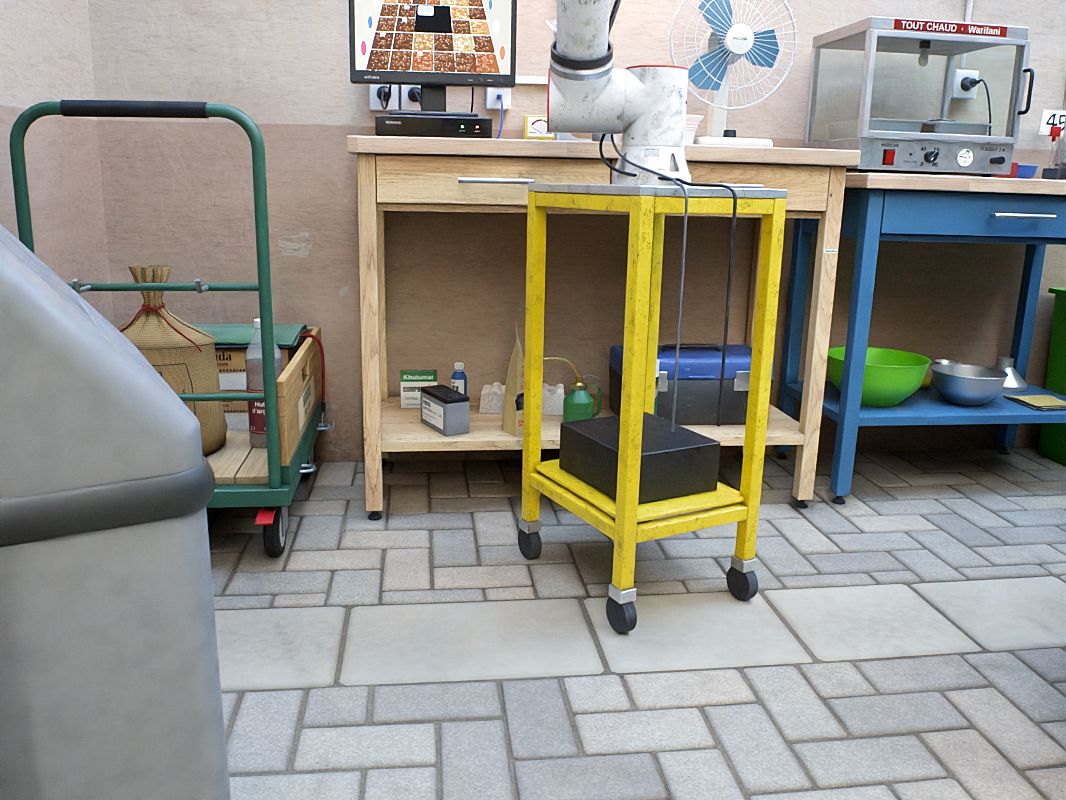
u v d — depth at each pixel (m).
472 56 1.966
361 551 1.928
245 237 2.357
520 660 1.503
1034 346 2.724
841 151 1.990
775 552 1.966
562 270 2.482
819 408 2.167
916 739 1.298
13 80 1.767
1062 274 2.674
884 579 1.835
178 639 0.567
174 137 2.273
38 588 0.514
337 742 1.267
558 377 2.558
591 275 2.496
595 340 2.544
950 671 1.482
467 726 1.314
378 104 2.275
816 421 2.175
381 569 1.851
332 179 2.347
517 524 2.111
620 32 2.342
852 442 2.225
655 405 2.150
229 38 2.230
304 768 1.210
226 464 1.852
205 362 1.857
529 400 1.813
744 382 2.226
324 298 2.422
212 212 2.330
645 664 1.498
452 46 1.956
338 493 2.279
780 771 1.221
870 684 1.450
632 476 1.521
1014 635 1.607
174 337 1.817
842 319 2.621
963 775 1.214
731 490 1.722
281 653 1.504
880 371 2.239
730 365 2.218
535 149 1.907
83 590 0.529
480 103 2.344
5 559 0.501
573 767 1.223
